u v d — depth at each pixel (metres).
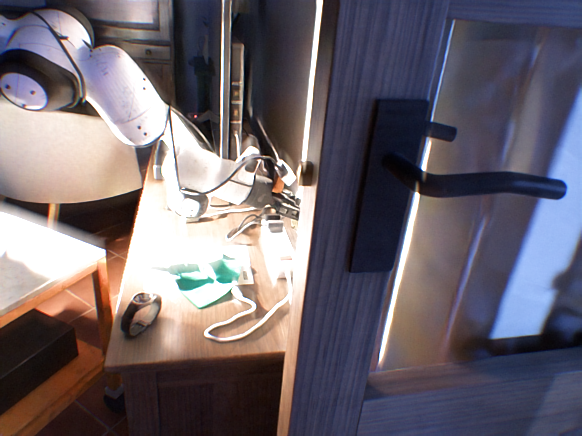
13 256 1.039
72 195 1.827
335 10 0.311
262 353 0.810
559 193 0.344
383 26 0.319
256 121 2.403
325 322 0.435
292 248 1.156
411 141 0.361
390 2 0.313
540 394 0.579
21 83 0.679
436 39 0.332
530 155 0.514
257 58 2.330
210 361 0.791
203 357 0.789
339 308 0.431
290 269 1.022
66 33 0.738
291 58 1.548
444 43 0.472
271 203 0.988
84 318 1.675
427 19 0.324
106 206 2.521
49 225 1.864
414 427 0.549
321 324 0.435
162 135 0.851
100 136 1.752
